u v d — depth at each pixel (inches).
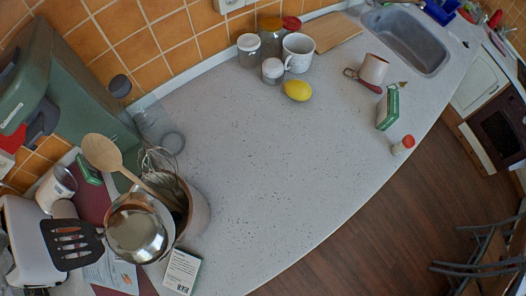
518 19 25.85
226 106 23.44
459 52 28.84
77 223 8.95
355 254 45.61
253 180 20.18
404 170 53.97
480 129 46.09
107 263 14.46
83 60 14.50
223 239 17.96
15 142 11.76
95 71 16.26
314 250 46.63
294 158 21.01
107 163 11.15
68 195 17.16
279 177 20.27
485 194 48.34
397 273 42.32
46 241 6.24
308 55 22.51
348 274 43.59
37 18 7.49
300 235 18.05
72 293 14.06
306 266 45.07
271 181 20.13
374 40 28.15
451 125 57.75
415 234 46.27
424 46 33.07
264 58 26.21
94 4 11.63
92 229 9.71
